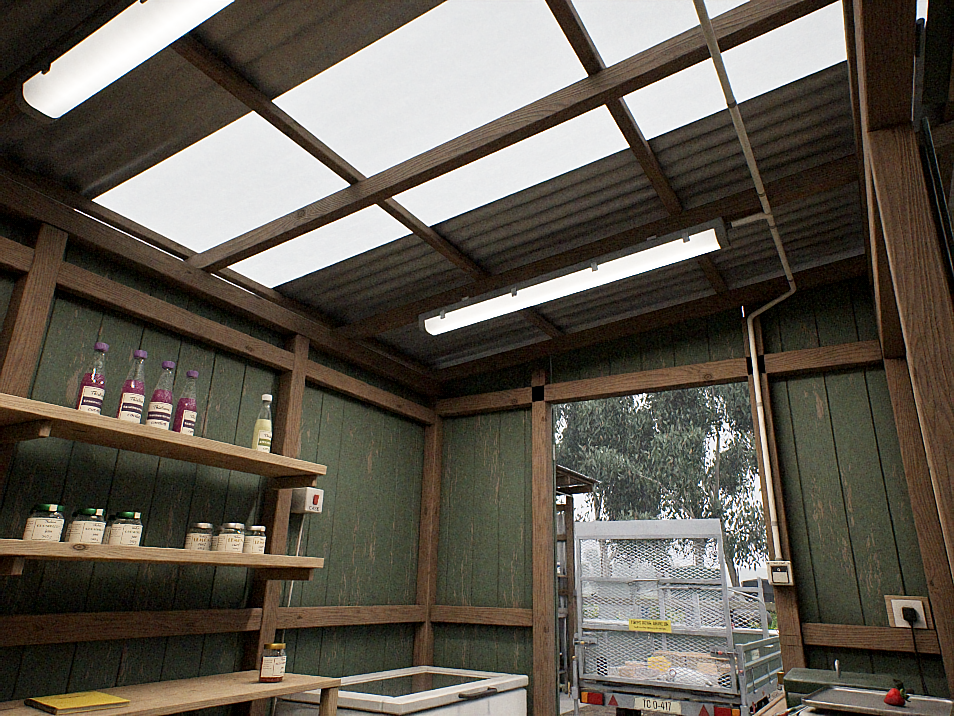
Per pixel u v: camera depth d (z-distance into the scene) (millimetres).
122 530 1756
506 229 2399
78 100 1467
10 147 1891
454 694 2291
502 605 3010
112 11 1338
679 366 2842
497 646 2970
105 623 1866
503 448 3243
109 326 2065
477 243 2465
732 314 2865
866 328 2588
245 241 2217
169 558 1771
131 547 1689
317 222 2082
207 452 1988
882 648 2244
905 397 2395
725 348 2837
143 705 1586
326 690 2041
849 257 2737
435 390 3443
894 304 2012
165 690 1807
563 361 3214
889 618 2265
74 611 1865
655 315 2984
